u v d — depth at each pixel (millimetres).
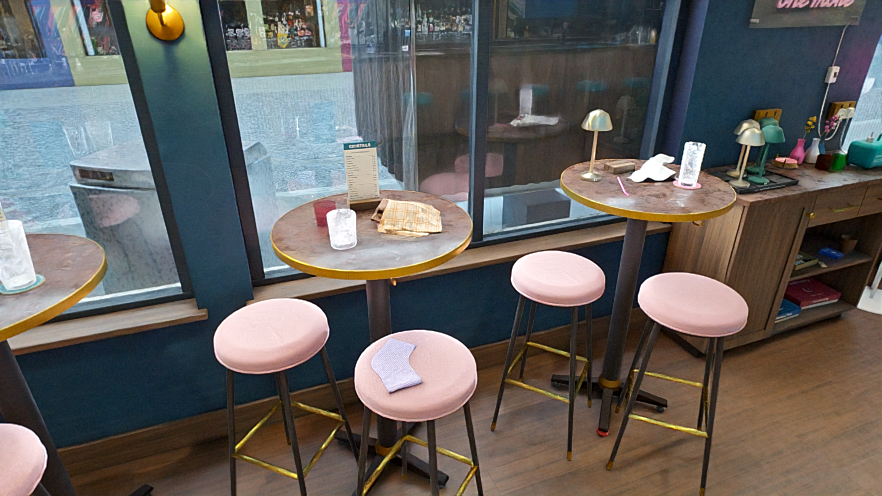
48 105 1640
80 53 1615
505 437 2206
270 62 1818
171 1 1536
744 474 2034
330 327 2197
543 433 2225
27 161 1681
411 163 2166
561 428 2250
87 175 1758
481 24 2002
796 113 2681
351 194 1724
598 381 2385
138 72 1665
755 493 1957
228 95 1786
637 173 2029
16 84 1590
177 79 1623
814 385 2491
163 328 1936
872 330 2892
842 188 2388
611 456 2027
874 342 2794
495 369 2602
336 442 2183
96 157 1746
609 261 2633
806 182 2414
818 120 2763
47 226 1778
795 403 2383
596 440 2190
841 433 2221
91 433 2005
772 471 2046
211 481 2011
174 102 1646
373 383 1396
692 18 2299
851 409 2348
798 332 2877
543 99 2266
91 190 1781
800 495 1949
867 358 2673
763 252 2413
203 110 1685
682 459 2100
